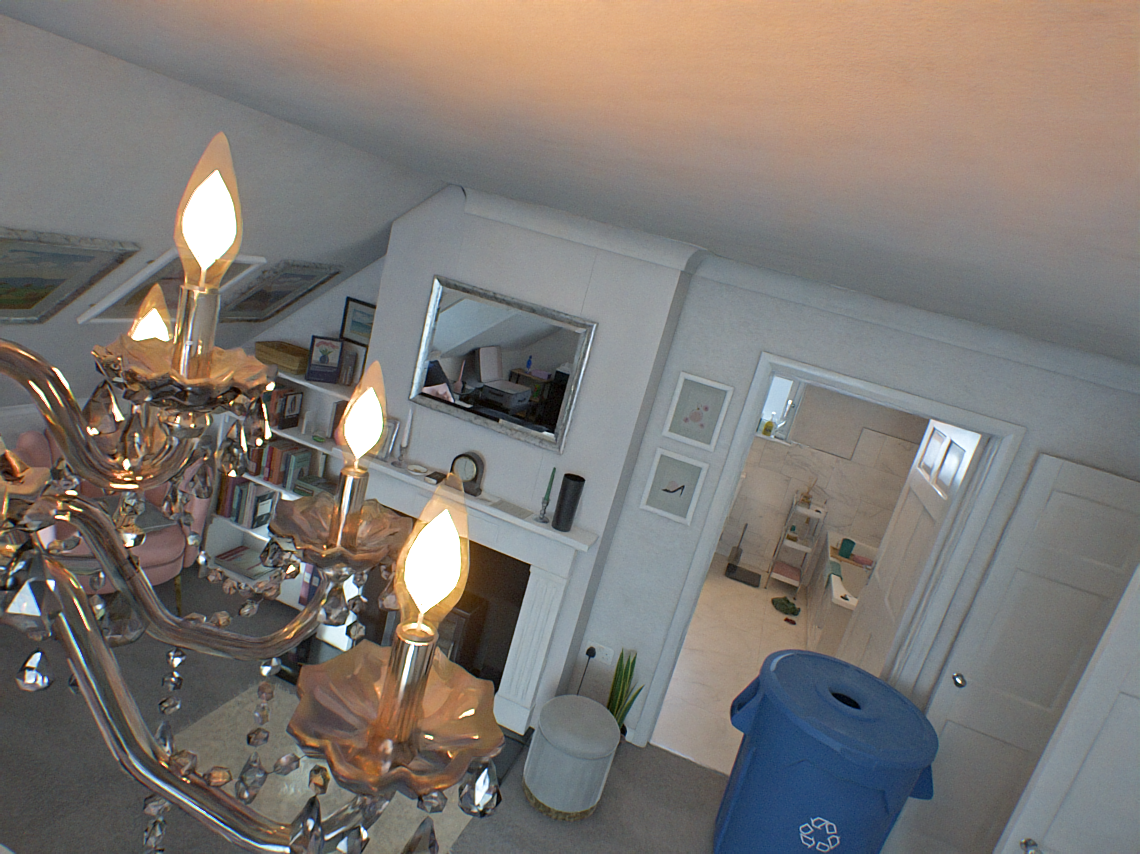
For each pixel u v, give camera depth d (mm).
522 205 2981
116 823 2440
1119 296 1074
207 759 2767
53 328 2758
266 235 2806
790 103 547
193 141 2028
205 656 3367
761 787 2771
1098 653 1894
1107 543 2713
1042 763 1981
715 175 978
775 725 2716
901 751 2557
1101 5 292
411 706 346
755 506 6342
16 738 2660
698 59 501
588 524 3163
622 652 3366
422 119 1231
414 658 338
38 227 2092
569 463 3147
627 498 3402
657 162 1002
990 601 2868
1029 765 2923
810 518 6206
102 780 2585
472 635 3459
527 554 3198
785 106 558
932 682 3088
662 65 539
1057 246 820
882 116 517
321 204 2760
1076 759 1943
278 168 2369
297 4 659
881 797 2591
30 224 2061
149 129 1895
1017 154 519
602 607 3533
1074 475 2707
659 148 889
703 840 3075
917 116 495
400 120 1331
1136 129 412
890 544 3864
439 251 3187
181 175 2161
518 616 3297
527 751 3321
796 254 1898
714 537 3287
